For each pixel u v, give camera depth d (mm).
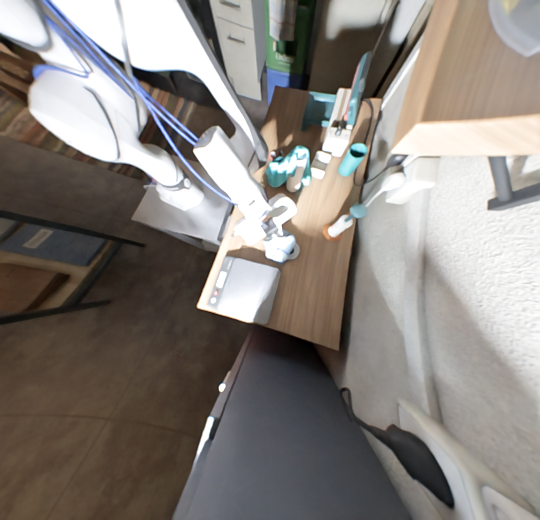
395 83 745
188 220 730
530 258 233
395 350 353
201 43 255
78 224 1528
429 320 303
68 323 1324
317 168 675
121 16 217
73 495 1121
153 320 1310
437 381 283
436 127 124
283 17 1332
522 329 225
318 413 370
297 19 1397
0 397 1238
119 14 217
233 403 326
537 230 236
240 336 1268
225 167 299
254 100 1927
